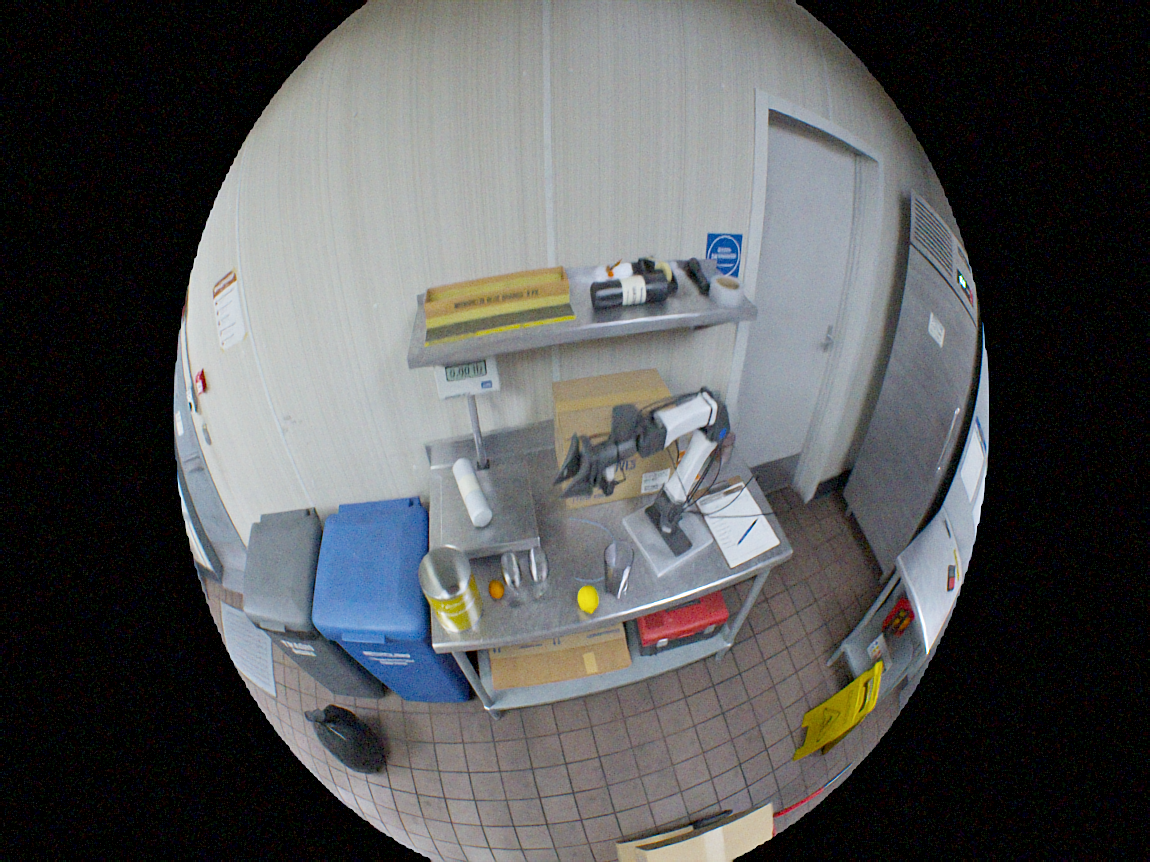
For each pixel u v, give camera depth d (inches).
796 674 67.26
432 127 39.91
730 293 48.54
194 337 37.33
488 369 52.49
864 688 42.38
